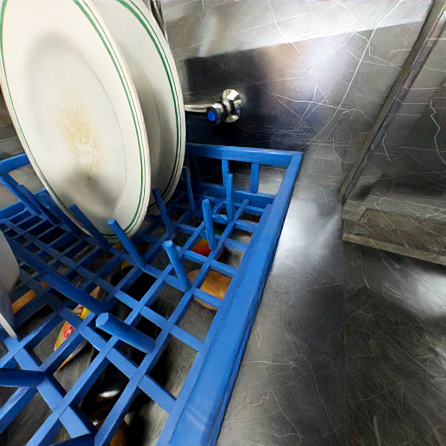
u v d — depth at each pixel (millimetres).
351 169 311
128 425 221
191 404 60
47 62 176
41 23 147
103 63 131
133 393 125
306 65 231
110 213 216
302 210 277
